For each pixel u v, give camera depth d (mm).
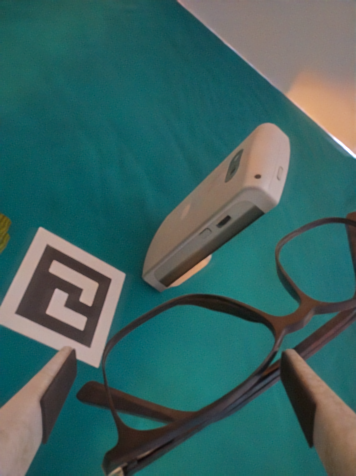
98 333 262
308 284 426
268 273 394
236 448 285
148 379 268
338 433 86
